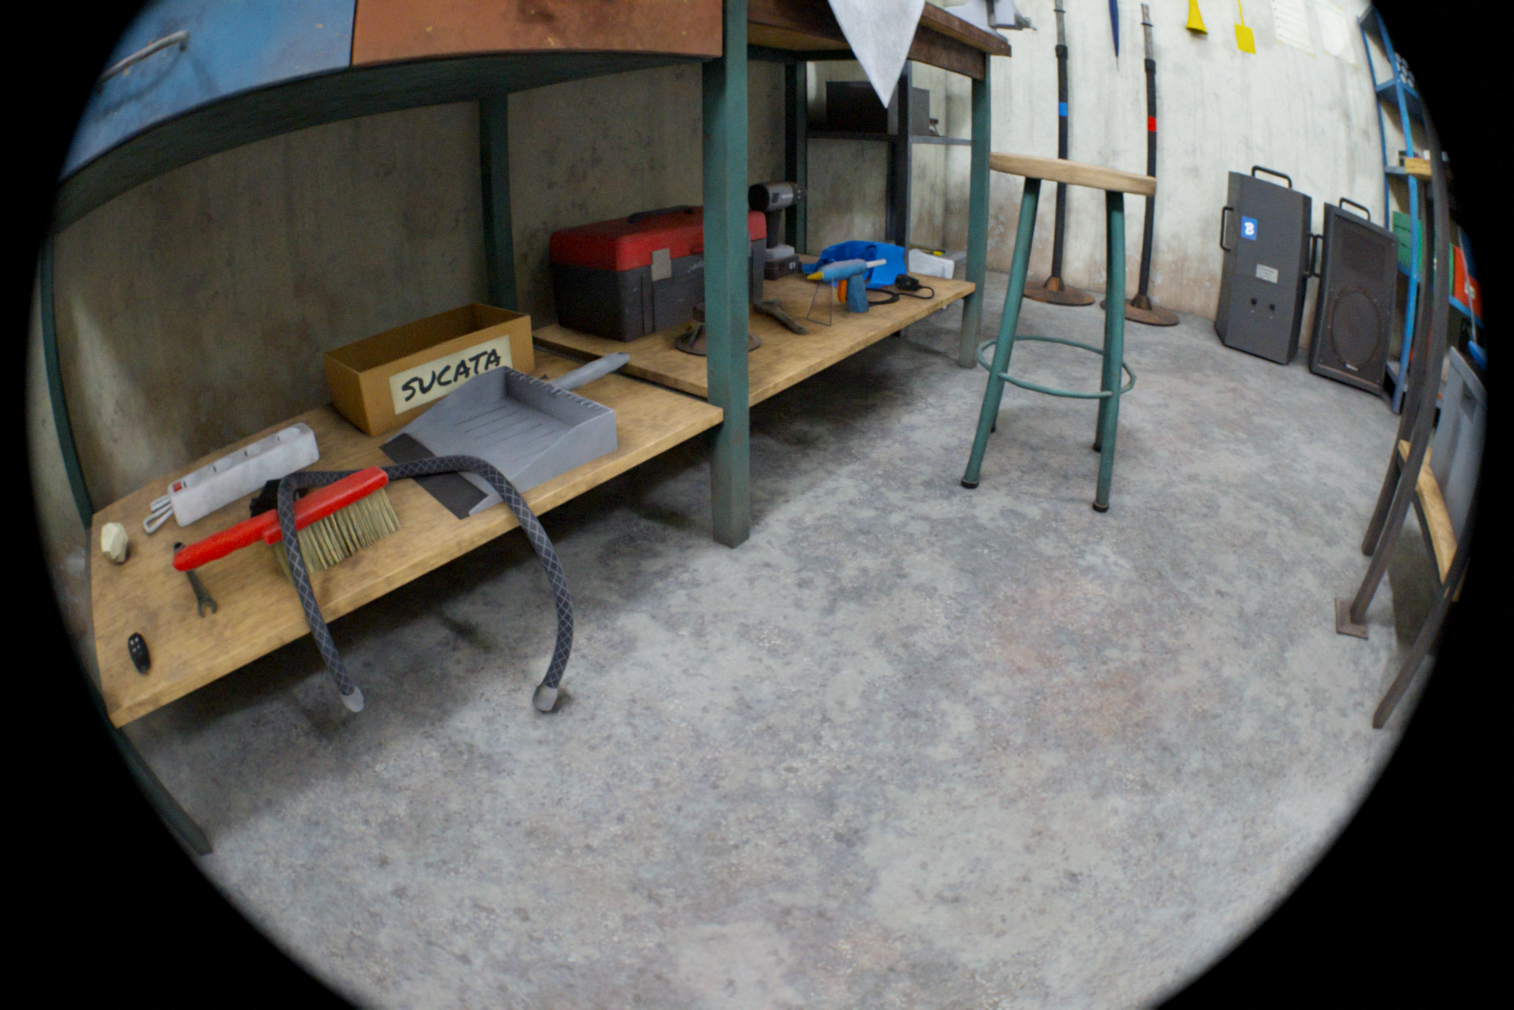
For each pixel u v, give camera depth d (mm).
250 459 642
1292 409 1404
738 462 936
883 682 722
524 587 878
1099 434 1221
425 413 826
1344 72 1354
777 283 1540
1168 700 621
